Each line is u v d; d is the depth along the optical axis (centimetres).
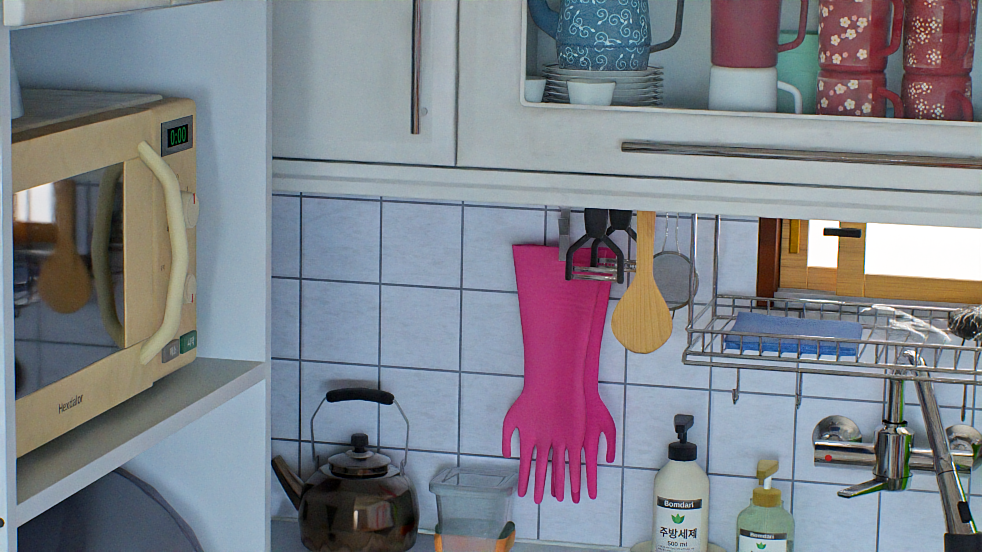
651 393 296.9
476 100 262.2
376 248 302.8
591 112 259.7
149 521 246.3
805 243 293.4
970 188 250.9
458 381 302.9
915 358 261.6
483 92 261.9
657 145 254.2
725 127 255.9
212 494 244.1
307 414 308.8
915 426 289.4
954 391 287.5
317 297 305.9
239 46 235.7
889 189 254.5
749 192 256.5
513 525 297.4
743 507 296.3
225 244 239.4
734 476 296.0
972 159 246.4
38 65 241.3
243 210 238.3
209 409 225.5
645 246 268.9
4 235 180.3
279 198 305.0
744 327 276.7
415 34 258.7
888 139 251.8
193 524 245.1
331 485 294.6
